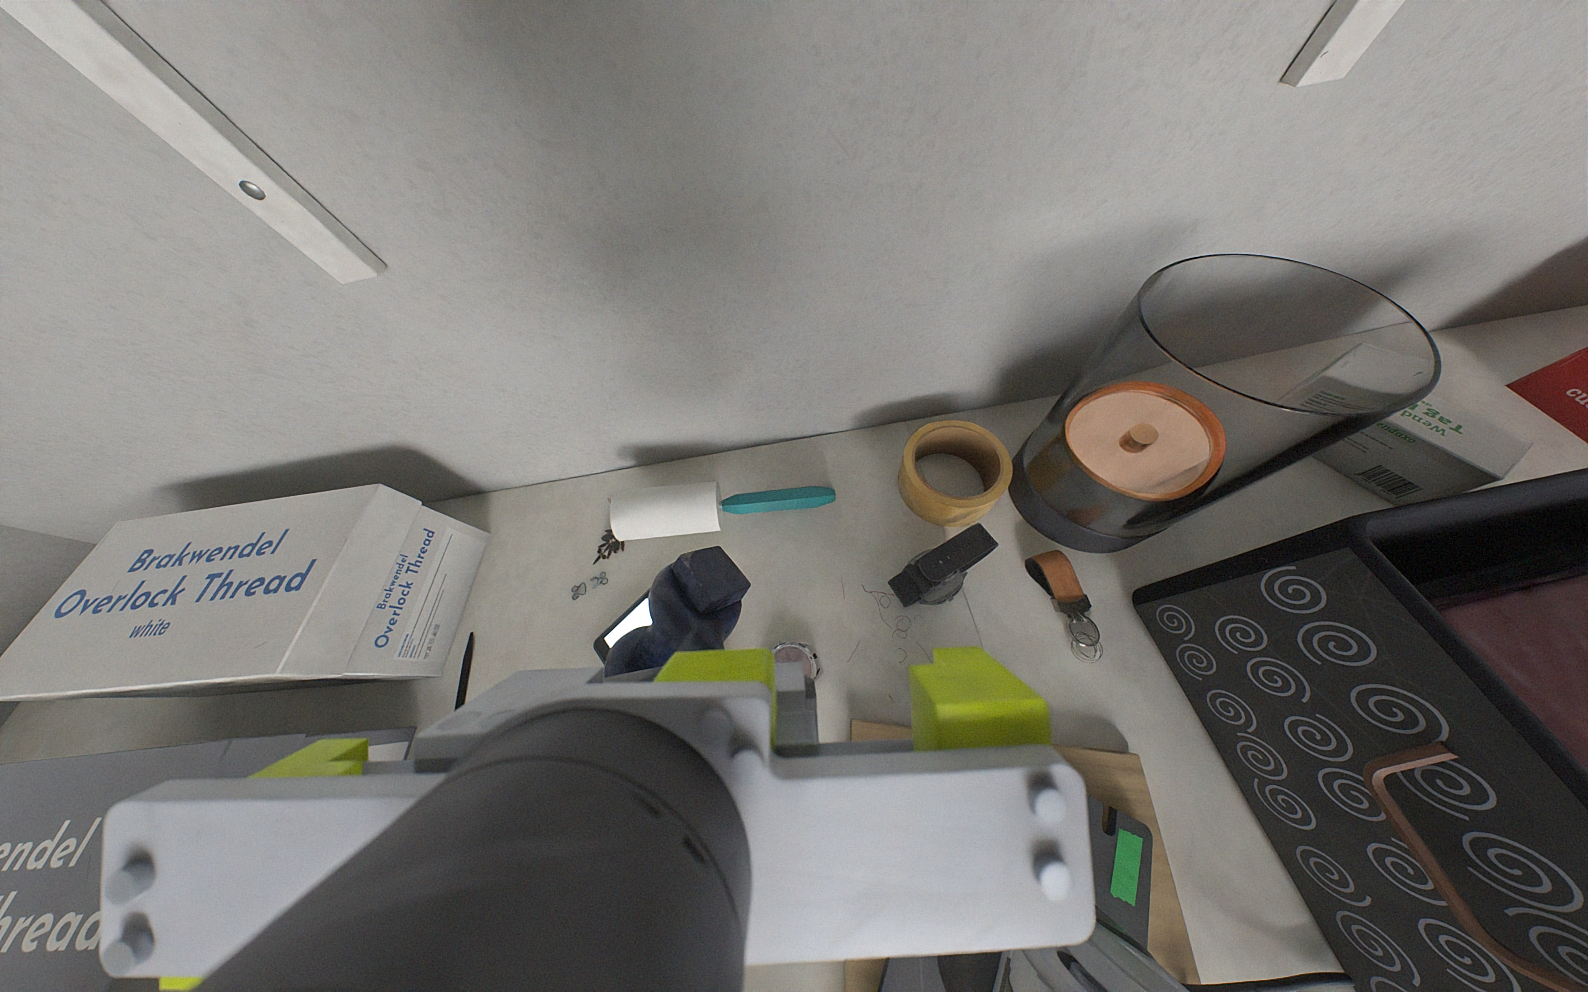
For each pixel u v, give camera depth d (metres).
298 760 0.080
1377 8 0.169
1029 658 0.299
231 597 0.283
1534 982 0.136
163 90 0.151
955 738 0.065
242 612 0.275
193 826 0.059
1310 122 0.218
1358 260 0.308
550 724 0.056
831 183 0.220
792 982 0.230
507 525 0.433
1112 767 0.253
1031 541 0.345
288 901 0.059
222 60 0.154
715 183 0.214
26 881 0.203
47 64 0.148
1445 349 0.383
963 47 0.177
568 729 0.055
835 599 0.343
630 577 0.380
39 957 0.184
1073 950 0.137
